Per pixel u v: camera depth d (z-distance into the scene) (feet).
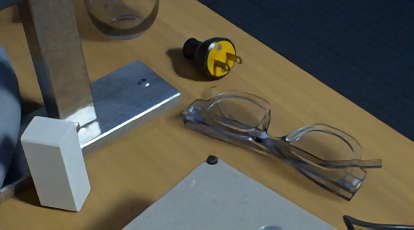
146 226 1.346
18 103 1.782
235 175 1.428
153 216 1.363
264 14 7.410
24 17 1.595
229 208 1.366
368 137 1.767
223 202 1.378
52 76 1.663
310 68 6.716
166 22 2.184
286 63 2.001
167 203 1.385
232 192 1.395
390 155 1.718
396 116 6.166
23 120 1.833
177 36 2.127
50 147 1.512
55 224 1.625
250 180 1.415
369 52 6.838
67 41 1.640
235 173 1.432
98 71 2.027
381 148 1.737
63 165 1.540
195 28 2.151
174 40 2.113
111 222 1.619
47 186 1.603
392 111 6.215
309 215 1.341
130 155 1.773
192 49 1.978
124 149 1.789
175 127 1.837
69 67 1.681
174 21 2.185
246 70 1.989
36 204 1.673
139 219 1.360
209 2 7.636
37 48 1.622
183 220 1.351
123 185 1.700
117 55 2.077
